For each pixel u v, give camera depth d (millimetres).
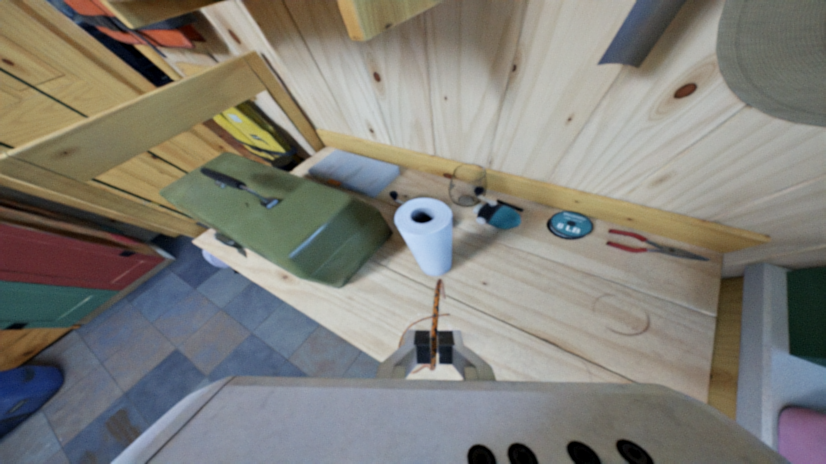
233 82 496
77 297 1288
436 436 73
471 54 322
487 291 425
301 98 607
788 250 374
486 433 73
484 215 472
